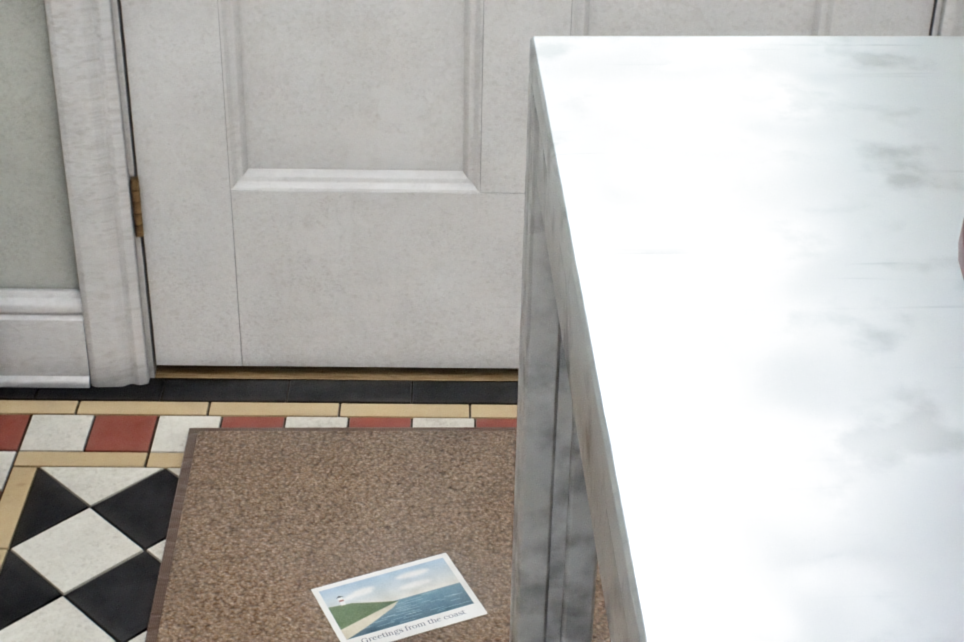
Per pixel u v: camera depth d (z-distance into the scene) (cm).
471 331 205.1
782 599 42.6
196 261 199.8
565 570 85.7
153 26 184.4
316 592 173.0
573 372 59.0
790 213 60.5
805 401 50.3
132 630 169.2
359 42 187.3
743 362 52.0
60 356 204.4
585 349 53.2
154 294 202.1
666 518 45.4
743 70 71.6
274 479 189.4
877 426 49.2
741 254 57.9
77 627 169.5
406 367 207.8
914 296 55.7
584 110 67.9
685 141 65.5
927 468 47.5
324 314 203.7
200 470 190.7
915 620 42.0
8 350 203.9
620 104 68.4
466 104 190.8
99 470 191.9
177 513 184.6
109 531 182.5
